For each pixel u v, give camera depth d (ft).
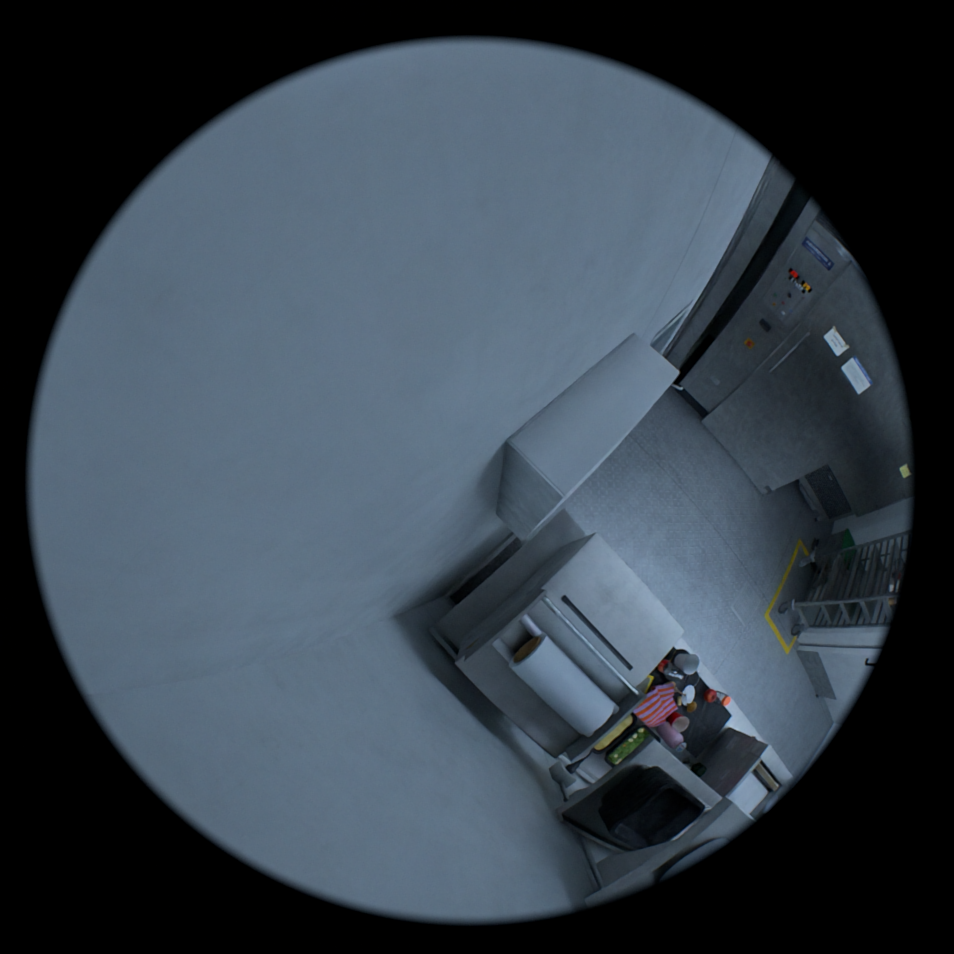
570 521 4.016
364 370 0.400
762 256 4.781
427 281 0.349
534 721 2.194
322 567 0.793
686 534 6.649
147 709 0.364
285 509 0.492
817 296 2.554
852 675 2.697
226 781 0.406
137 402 0.176
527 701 2.259
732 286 4.024
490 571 6.708
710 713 2.948
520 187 0.294
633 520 6.853
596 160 0.297
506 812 1.265
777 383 4.569
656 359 1.207
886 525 3.244
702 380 6.777
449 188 0.247
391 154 0.177
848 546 4.383
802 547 6.119
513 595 3.572
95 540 0.187
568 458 1.086
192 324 0.181
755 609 5.821
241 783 0.443
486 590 3.812
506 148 0.227
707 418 7.181
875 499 3.383
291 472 0.439
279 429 0.361
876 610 2.467
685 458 7.236
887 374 1.694
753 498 6.759
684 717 2.833
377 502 0.750
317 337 0.305
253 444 0.343
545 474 1.073
